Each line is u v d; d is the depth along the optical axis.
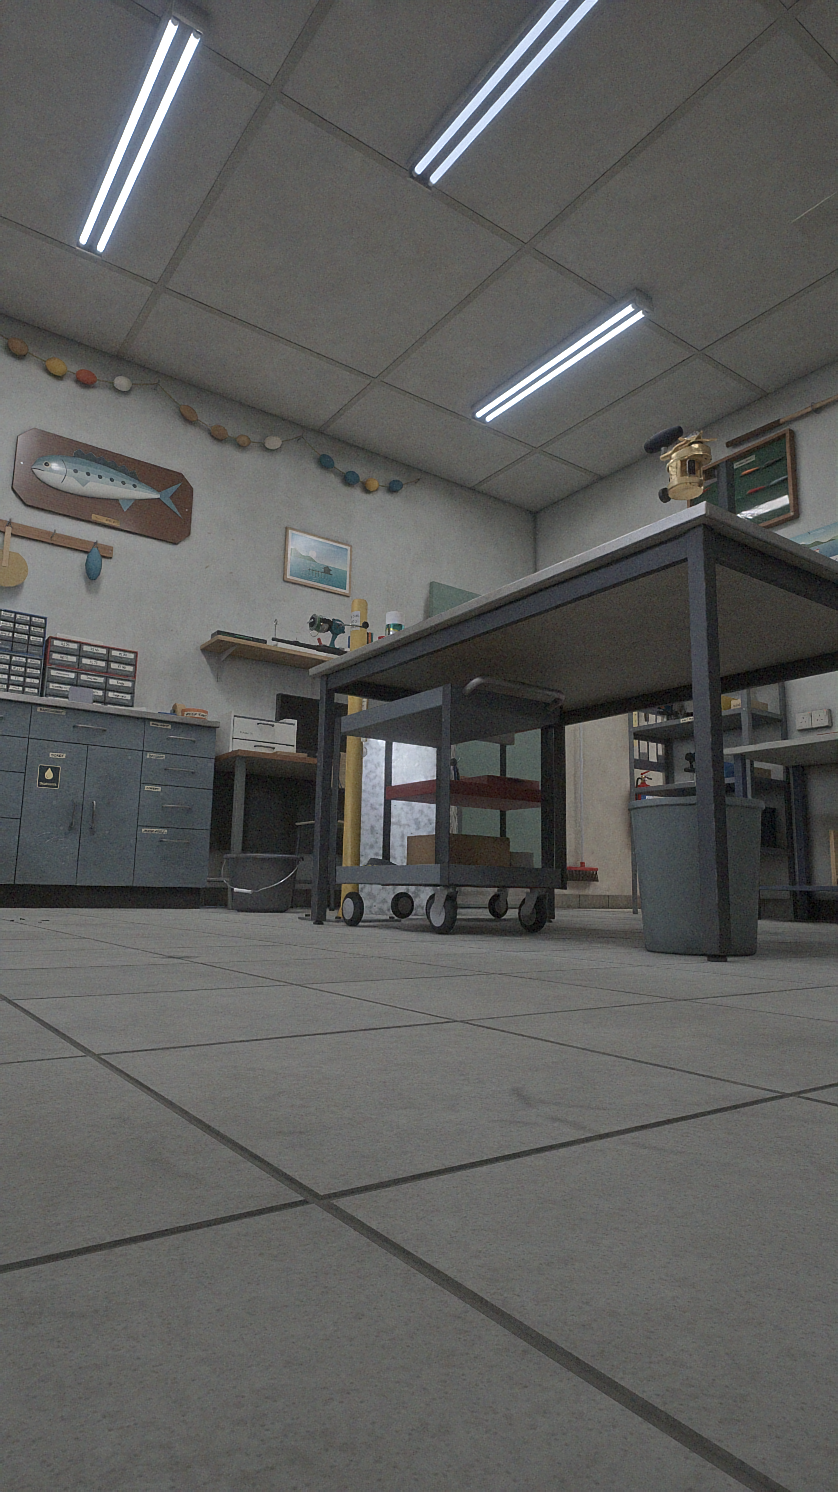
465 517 5.801
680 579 1.786
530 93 2.956
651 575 1.767
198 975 1.026
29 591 4.066
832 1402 0.183
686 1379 0.191
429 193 3.385
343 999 0.832
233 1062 0.524
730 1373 0.194
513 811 5.569
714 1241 0.267
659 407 4.847
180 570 4.533
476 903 5.281
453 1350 0.200
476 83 2.885
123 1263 0.243
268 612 4.813
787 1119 0.415
